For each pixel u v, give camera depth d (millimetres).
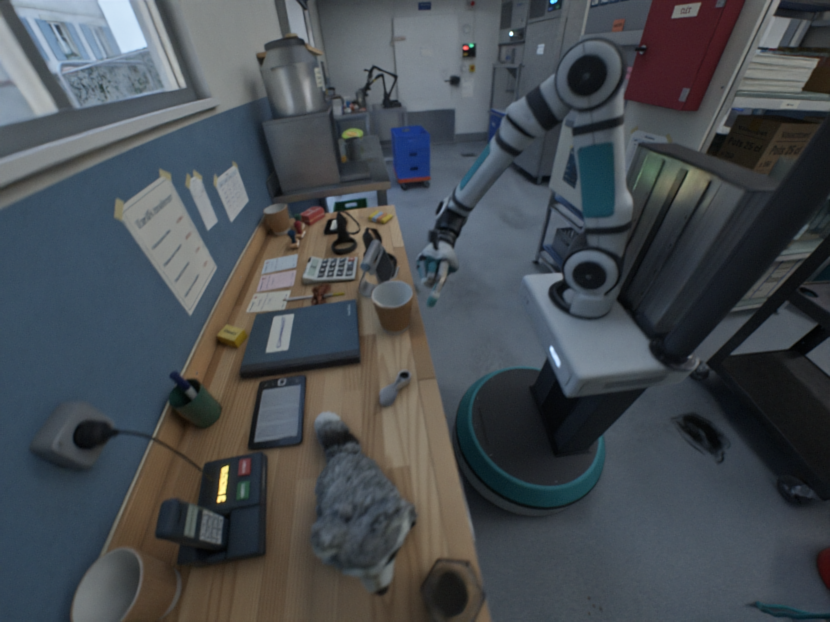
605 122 416
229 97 999
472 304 1984
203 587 391
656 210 518
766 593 761
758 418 1046
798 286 891
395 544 304
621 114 411
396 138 3160
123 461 451
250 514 441
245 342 785
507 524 1045
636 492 1058
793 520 887
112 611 332
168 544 435
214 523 402
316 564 412
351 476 407
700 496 1006
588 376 514
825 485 807
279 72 1087
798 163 281
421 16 3898
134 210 544
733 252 374
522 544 989
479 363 1627
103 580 338
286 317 812
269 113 1445
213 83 886
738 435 1150
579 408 840
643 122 1072
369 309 842
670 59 839
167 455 536
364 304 859
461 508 458
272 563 415
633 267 594
